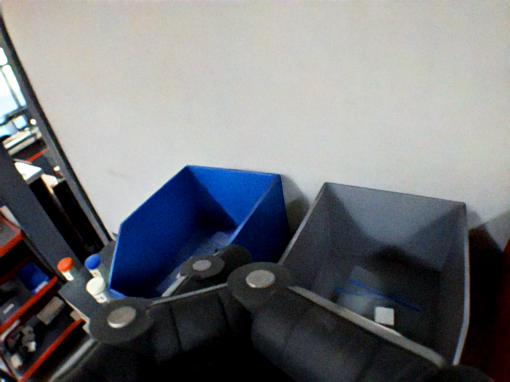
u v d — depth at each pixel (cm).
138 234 24.4
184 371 7.1
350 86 18.3
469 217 19.1
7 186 113.5
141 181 38.1
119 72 27.9
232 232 30.5
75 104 35.6
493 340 15.5
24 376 123.8
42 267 151.2
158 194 26.0
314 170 23.7
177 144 30.0
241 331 6.3
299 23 17.4
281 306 6.1
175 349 5.7
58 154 45.4
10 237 124.7
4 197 112.8
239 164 27.4
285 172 25.3
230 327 6.3
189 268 11.9
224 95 23.6
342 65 17.8
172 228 28.2
